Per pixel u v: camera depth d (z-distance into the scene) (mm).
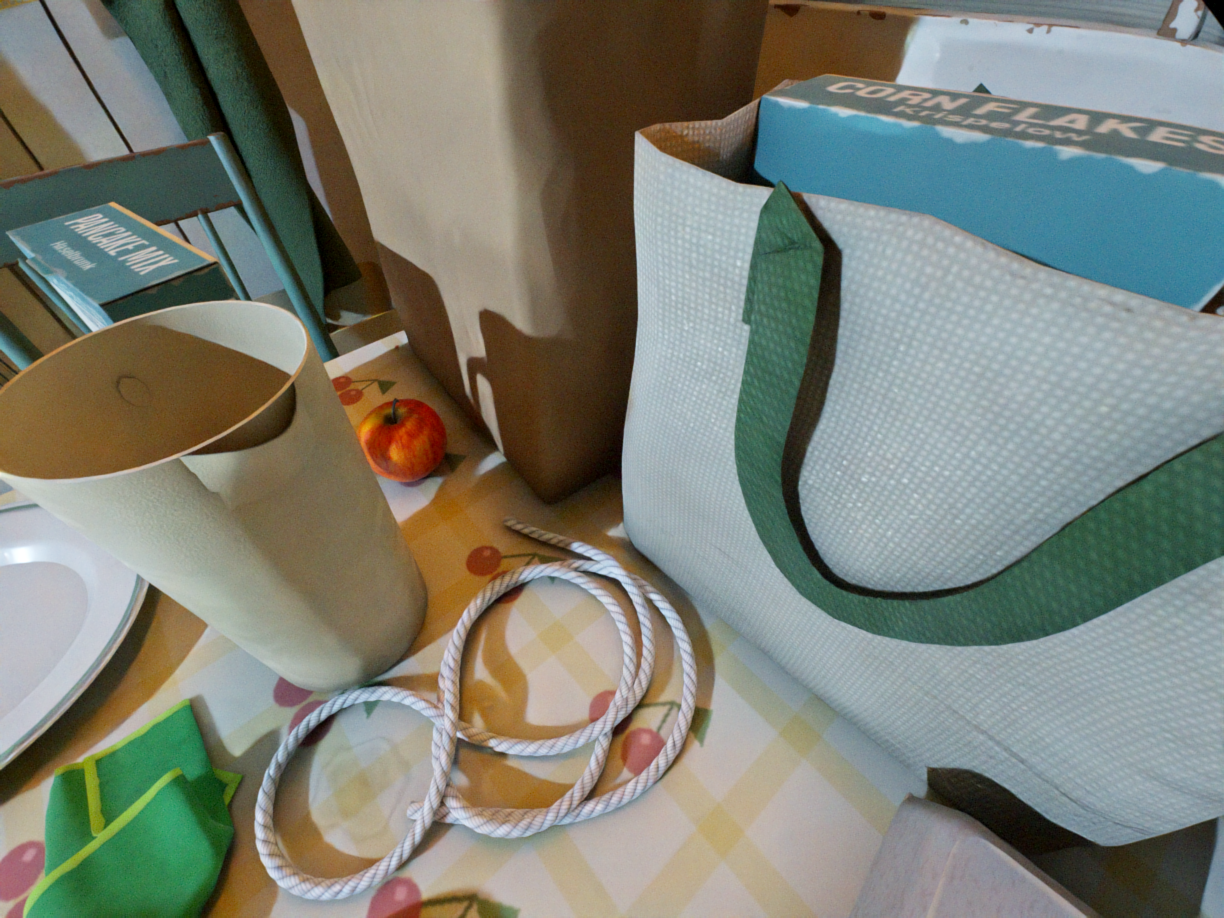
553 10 213
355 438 269
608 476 460
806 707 324
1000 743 237
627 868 271
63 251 317
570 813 280
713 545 325
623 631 352
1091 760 208
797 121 244
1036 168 194
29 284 941
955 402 170
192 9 789
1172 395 129
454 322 418
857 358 188
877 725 295
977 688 230
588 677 340
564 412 375
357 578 278
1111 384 136
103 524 188
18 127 832
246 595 237
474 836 282
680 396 269
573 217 275
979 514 184
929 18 358
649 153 205
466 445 490
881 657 263
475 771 304
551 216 268
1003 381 155
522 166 245
